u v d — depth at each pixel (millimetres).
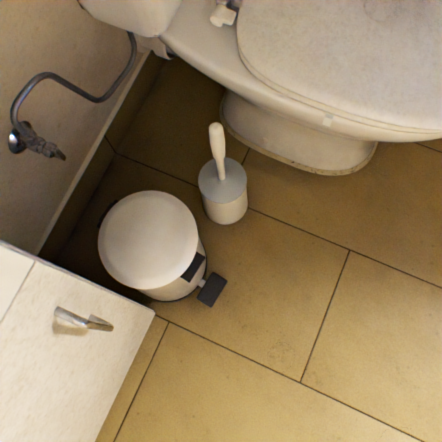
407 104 648
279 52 680
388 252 1029
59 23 758
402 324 985
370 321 990
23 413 513
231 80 736
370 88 656
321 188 1078
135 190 1098
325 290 1012
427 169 1079
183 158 1115
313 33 684
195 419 951
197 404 959
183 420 952
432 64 660
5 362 427
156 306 1019
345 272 1021
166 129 1139
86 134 979
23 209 868
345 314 996
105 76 960
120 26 740
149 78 1141
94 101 837
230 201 918
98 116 997
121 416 959
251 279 1026
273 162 1102
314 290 1013
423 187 1068
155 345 996
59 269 498
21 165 810
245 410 952
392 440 925
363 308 998
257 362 978
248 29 695
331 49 675
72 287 503
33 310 438
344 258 1030
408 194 1065
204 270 1011
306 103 693
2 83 690
